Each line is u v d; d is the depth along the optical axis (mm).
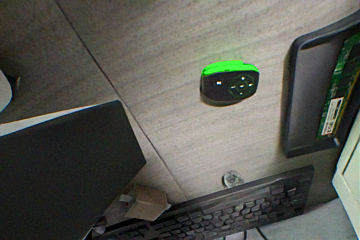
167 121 229
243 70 169
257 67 182
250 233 524
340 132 267
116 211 372
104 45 144
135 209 322
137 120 220
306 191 390
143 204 314
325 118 243
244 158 308
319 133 268
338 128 265
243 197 368
